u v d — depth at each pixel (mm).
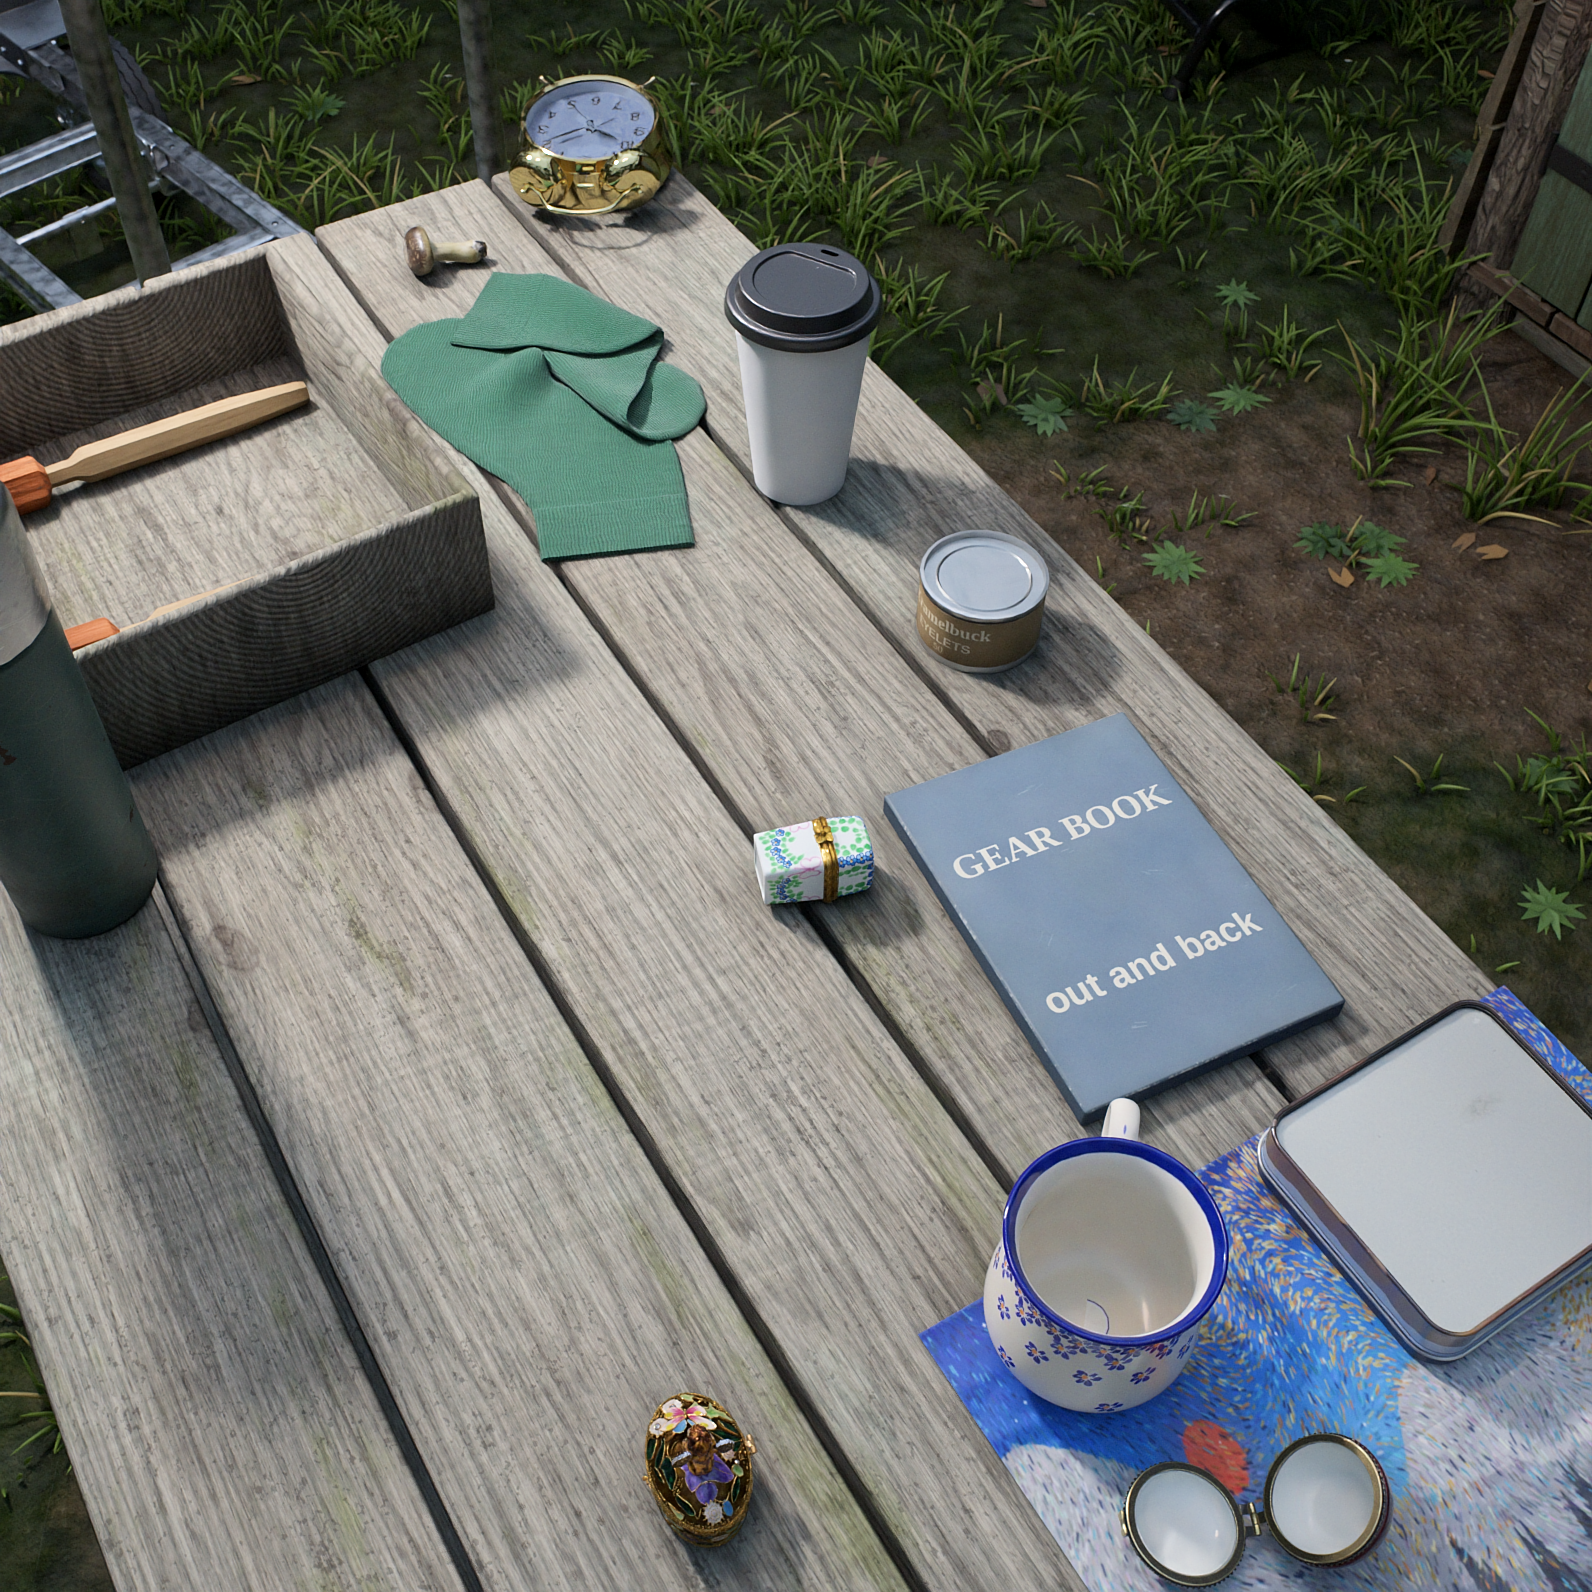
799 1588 688
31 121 2822
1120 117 2837
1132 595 2113
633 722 986
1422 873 1843
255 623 944
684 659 1017
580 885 912
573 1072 841
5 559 721
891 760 969
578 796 951
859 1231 789
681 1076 840
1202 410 2339
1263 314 2487
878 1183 804
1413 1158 780
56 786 807
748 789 955
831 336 991
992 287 2522
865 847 887
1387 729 1975
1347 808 1900
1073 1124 825
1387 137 2811
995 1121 825
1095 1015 847
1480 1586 687
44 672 768
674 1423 693
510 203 1336
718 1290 770
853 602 1051
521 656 1018
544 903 905
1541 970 1764
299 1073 839
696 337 1218
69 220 2250
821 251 1039
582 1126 822
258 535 1071
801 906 919
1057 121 2795
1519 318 2453
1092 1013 848
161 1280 769
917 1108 830
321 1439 725
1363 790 1917
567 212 1268
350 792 952
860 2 3091
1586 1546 696
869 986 877
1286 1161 777
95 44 1402
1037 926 881
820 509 1102
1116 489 2239
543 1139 818
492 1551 696
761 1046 851
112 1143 813
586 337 1198
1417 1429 728
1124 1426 730
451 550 992
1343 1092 802
